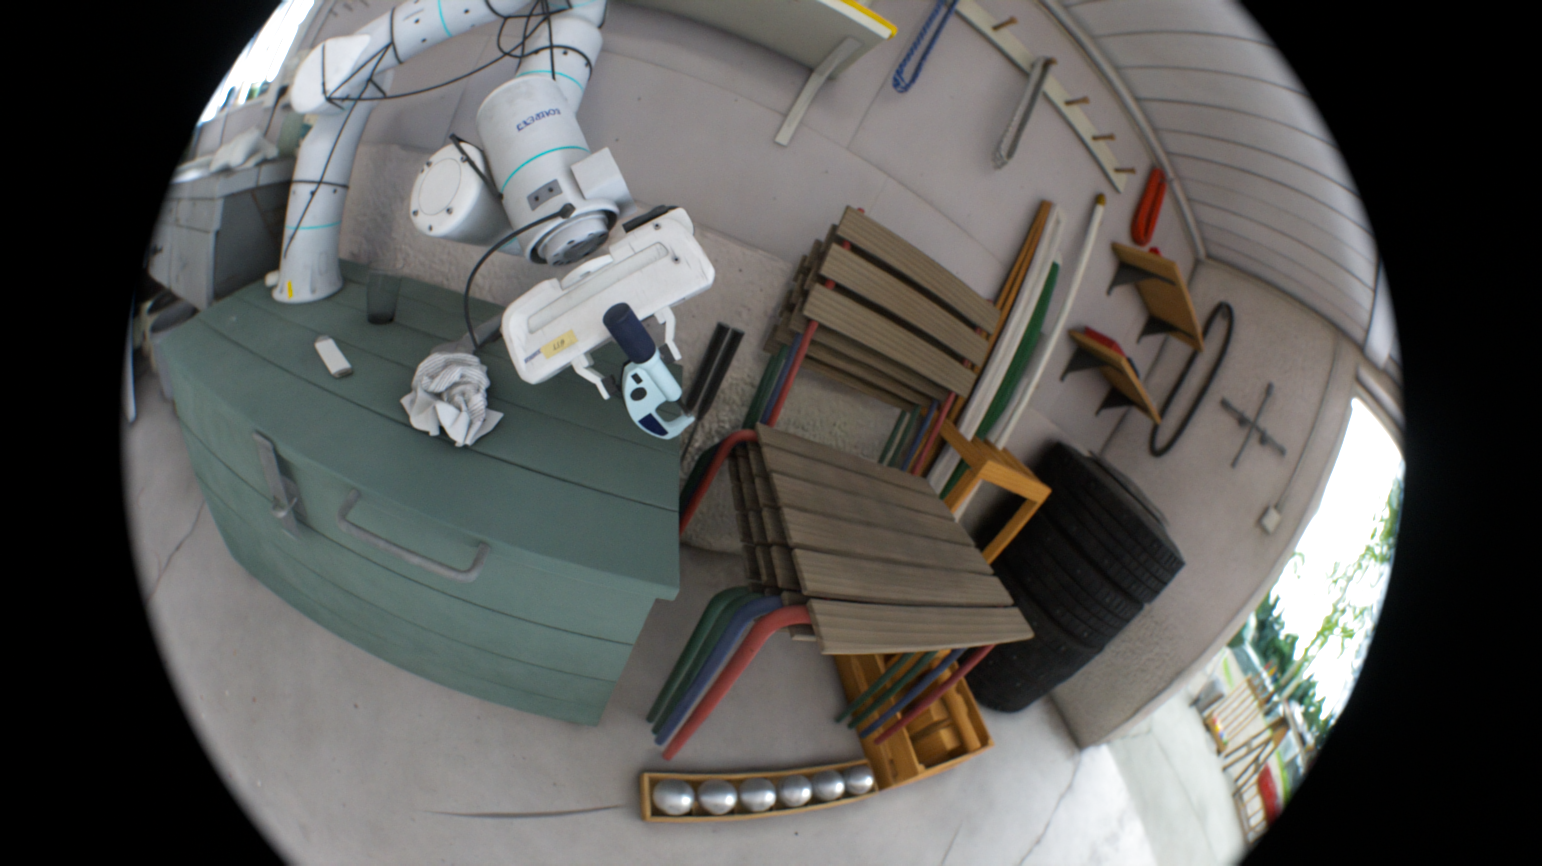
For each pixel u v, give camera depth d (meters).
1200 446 0.835
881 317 0.633
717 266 0.738
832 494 0.552
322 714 0.234
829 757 0.690
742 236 0.711
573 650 0.381
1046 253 0.724
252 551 0.227
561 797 0.414
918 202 0.714
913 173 0.678
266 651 0.206
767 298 0.789
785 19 0.385
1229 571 0.597
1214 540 0.696
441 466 0.288
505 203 0.267
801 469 0.574
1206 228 0.682
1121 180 0.670
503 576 0.304
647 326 0.778
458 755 0.373
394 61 0.186
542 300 0.300
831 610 0.355
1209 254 0.776
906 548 0.513
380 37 0.129
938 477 0.907
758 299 0.788
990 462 0.730
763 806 0.496
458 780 0.335
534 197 0.254
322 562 0.262
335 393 0.258
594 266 0.295
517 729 0.481
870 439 1.024
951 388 0.720
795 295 0.666
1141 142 0.607
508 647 0.369
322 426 0.220
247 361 0.171
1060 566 0.835
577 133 0.272
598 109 0.528
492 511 0.285
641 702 0.656
